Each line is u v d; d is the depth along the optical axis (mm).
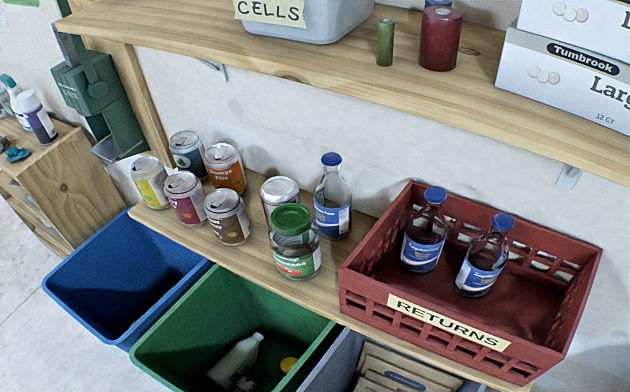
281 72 417
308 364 1212
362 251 632
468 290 685
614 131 323
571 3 271
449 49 369
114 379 1563
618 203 534
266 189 769
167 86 908
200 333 1363
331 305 731
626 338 716
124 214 1480
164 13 533
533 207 632
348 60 408
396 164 726
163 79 896
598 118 325
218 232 786
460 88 369
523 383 582
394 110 642
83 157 1321
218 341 1480
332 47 429
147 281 1710
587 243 600
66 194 1320
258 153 917
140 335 1220
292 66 405
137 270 1639
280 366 1476
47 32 1020
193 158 888
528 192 617
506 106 348
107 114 966
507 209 665
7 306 1801
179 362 1321
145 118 1025
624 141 313
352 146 750
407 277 753
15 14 1049
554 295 702
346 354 1231
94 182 1404
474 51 417
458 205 689
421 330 617
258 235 844
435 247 677
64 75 859
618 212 544
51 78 1219
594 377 877
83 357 1630
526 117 337
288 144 840
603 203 550
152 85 937
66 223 1365
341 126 728
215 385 1550
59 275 1325
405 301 570
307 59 413
